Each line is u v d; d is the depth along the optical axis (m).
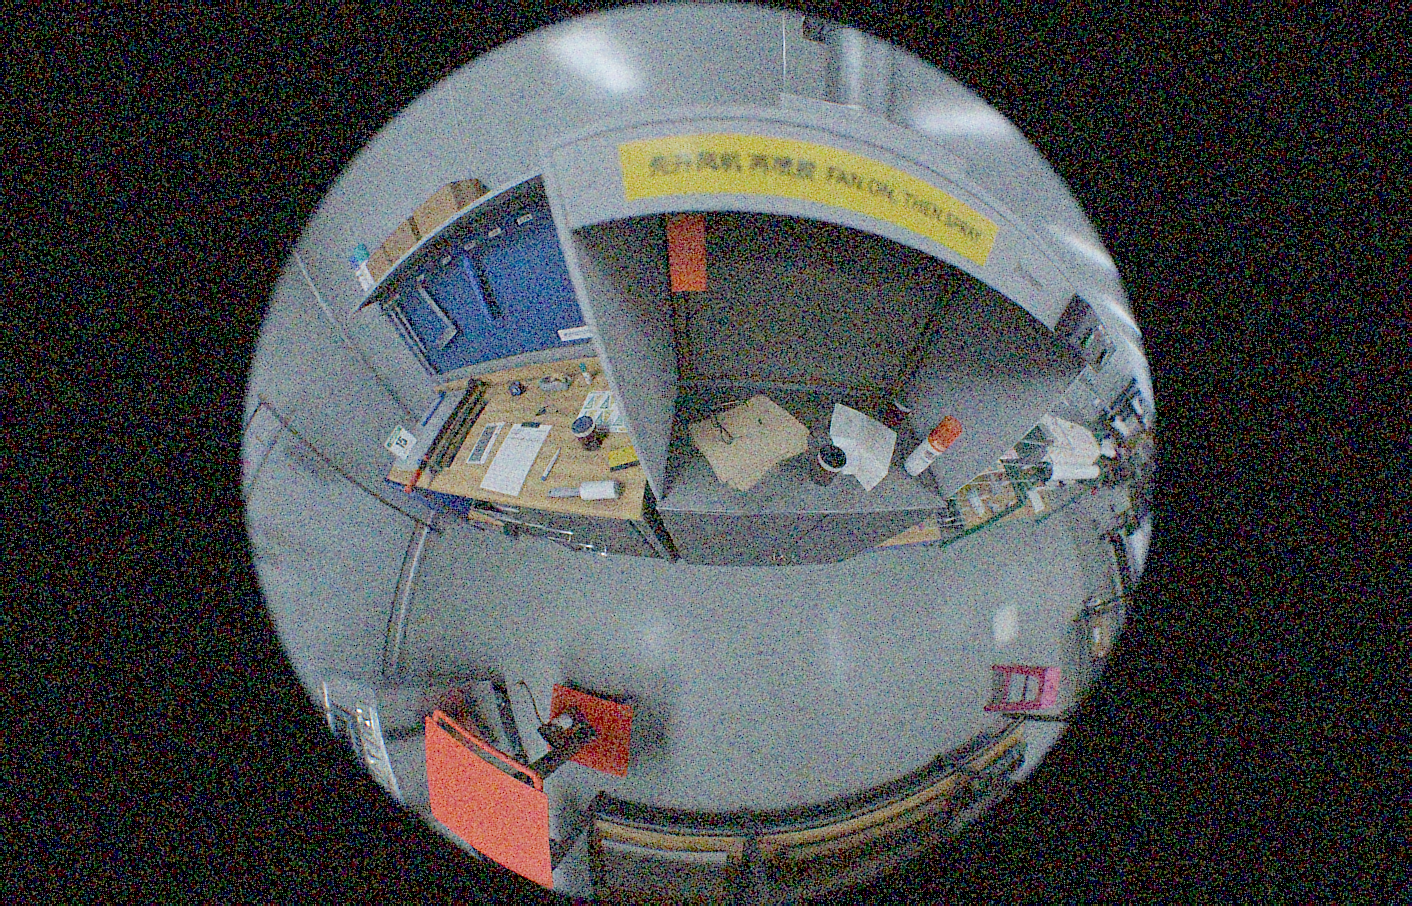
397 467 0.741
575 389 0.960
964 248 0.109
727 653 1.083
